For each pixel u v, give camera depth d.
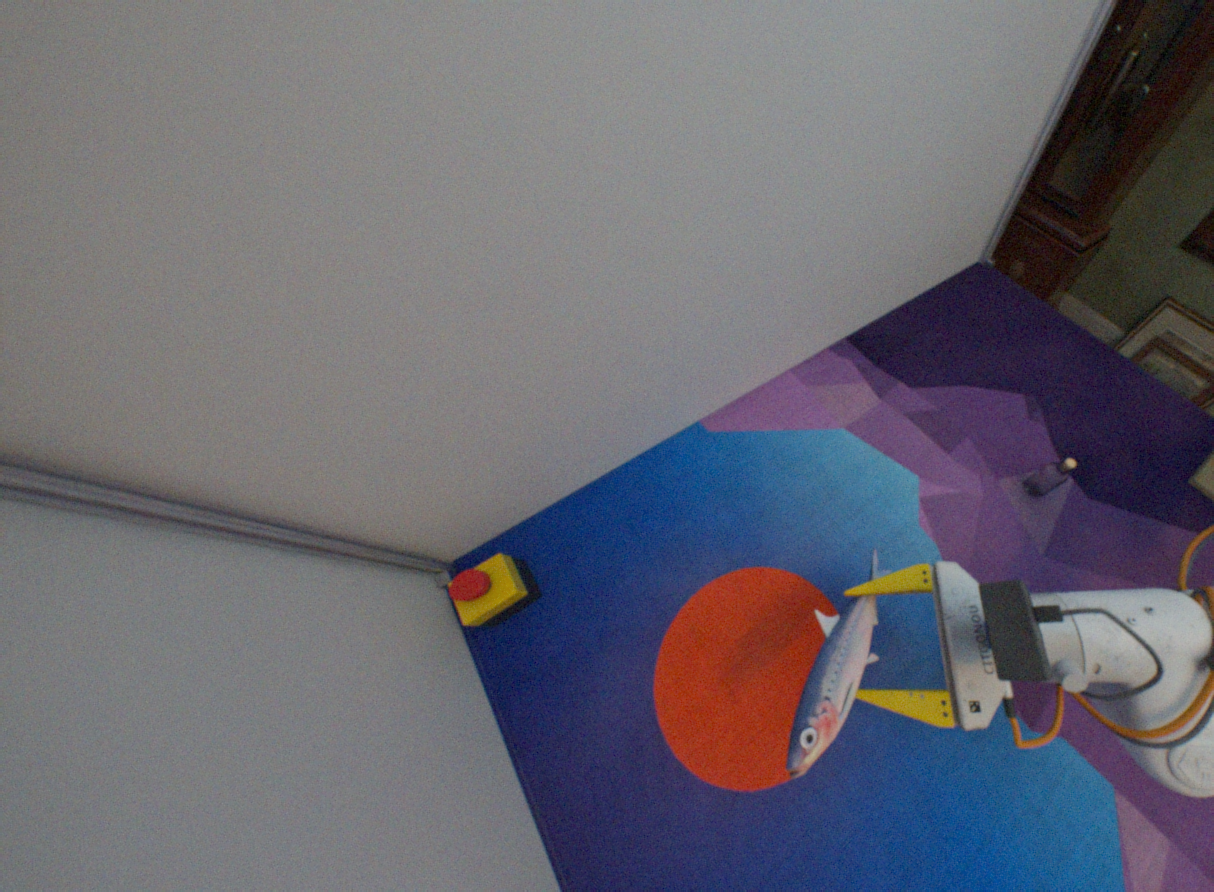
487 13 0.232
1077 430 0.710
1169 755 0.276
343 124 0.228
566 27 0.256
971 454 0.673
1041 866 0.427
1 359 0.213
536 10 0.243
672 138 0.340
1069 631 0.296
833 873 0.415
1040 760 0.472
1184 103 1.137
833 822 0.434
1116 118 1.316
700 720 0.472
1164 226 1.427
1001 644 0.252
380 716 0.349
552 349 0.411
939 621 0.351
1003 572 0.579
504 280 0.337
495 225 0.306
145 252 0.217
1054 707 0.499
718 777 0.447
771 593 0.546
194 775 0.235
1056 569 0.585
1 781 0.183
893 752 0.468
